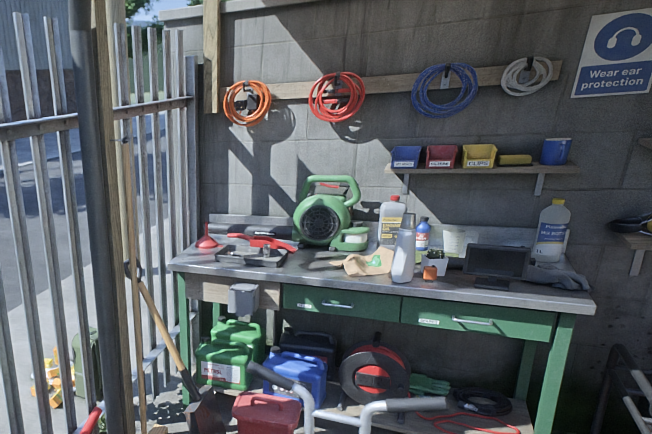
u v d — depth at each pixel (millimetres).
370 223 2661
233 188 2929
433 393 2610
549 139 2258
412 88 2372
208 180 2977
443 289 2088
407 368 2513
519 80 2252
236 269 2429
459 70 2275
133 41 2294
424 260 2228
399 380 2426
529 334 2051
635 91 2145
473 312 2105
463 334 2670
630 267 2322
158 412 2900
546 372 2088
